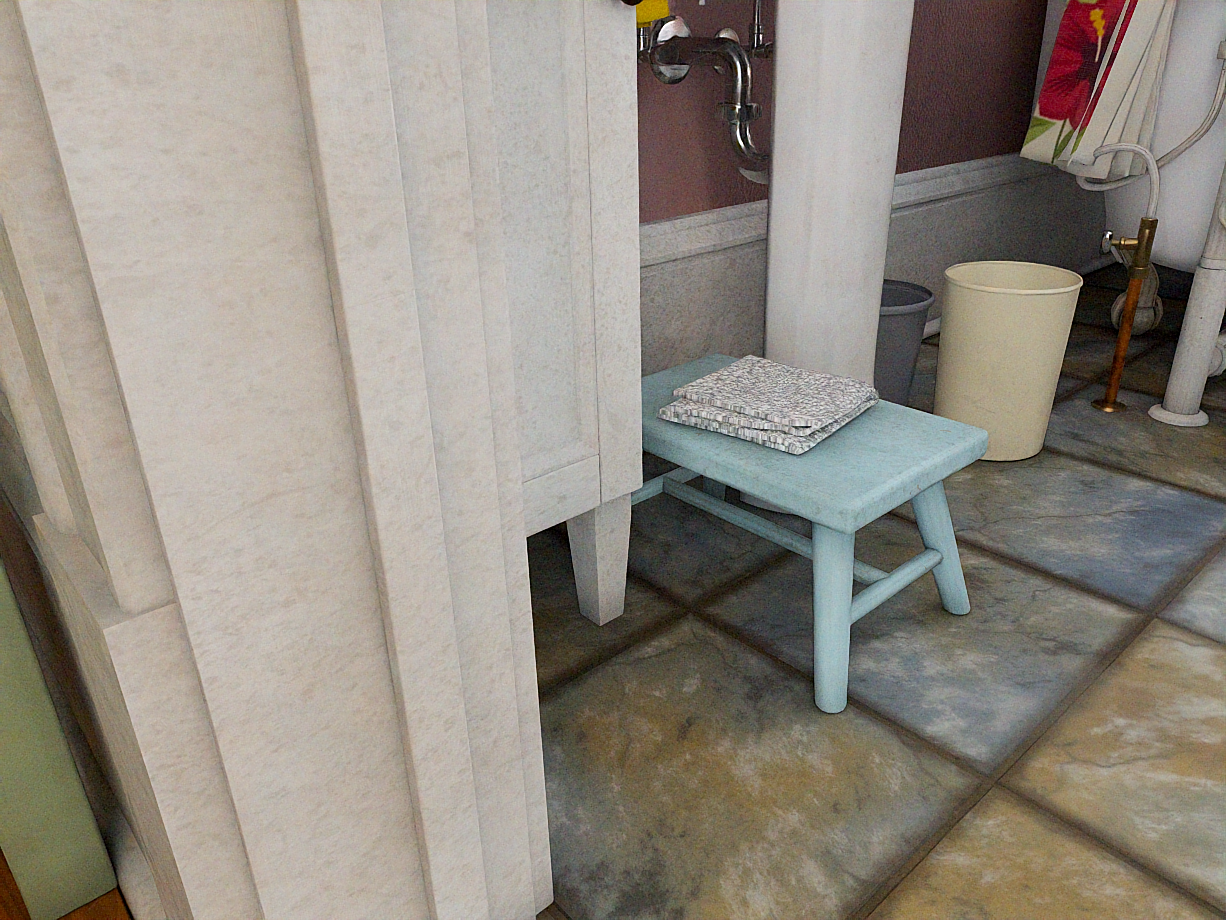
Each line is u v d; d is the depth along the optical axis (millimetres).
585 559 836
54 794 553
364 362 355
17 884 556
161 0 284
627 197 686
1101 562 938
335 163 324
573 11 609
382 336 357
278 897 421
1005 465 1158
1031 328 1084
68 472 368
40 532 414
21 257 289
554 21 607
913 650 812
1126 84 1191
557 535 1027
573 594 911
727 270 1267
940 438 774
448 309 388
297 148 325
